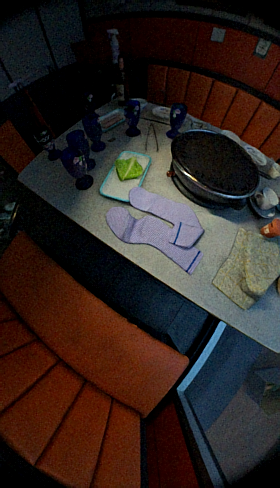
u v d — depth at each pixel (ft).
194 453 0.921
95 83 2.678
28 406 0.867
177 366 1.805
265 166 1.689
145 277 3.678
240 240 1.345
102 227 1.458
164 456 1.099
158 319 3.354
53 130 3.615
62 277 2.296
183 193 1.498
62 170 1.737
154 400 1.636
